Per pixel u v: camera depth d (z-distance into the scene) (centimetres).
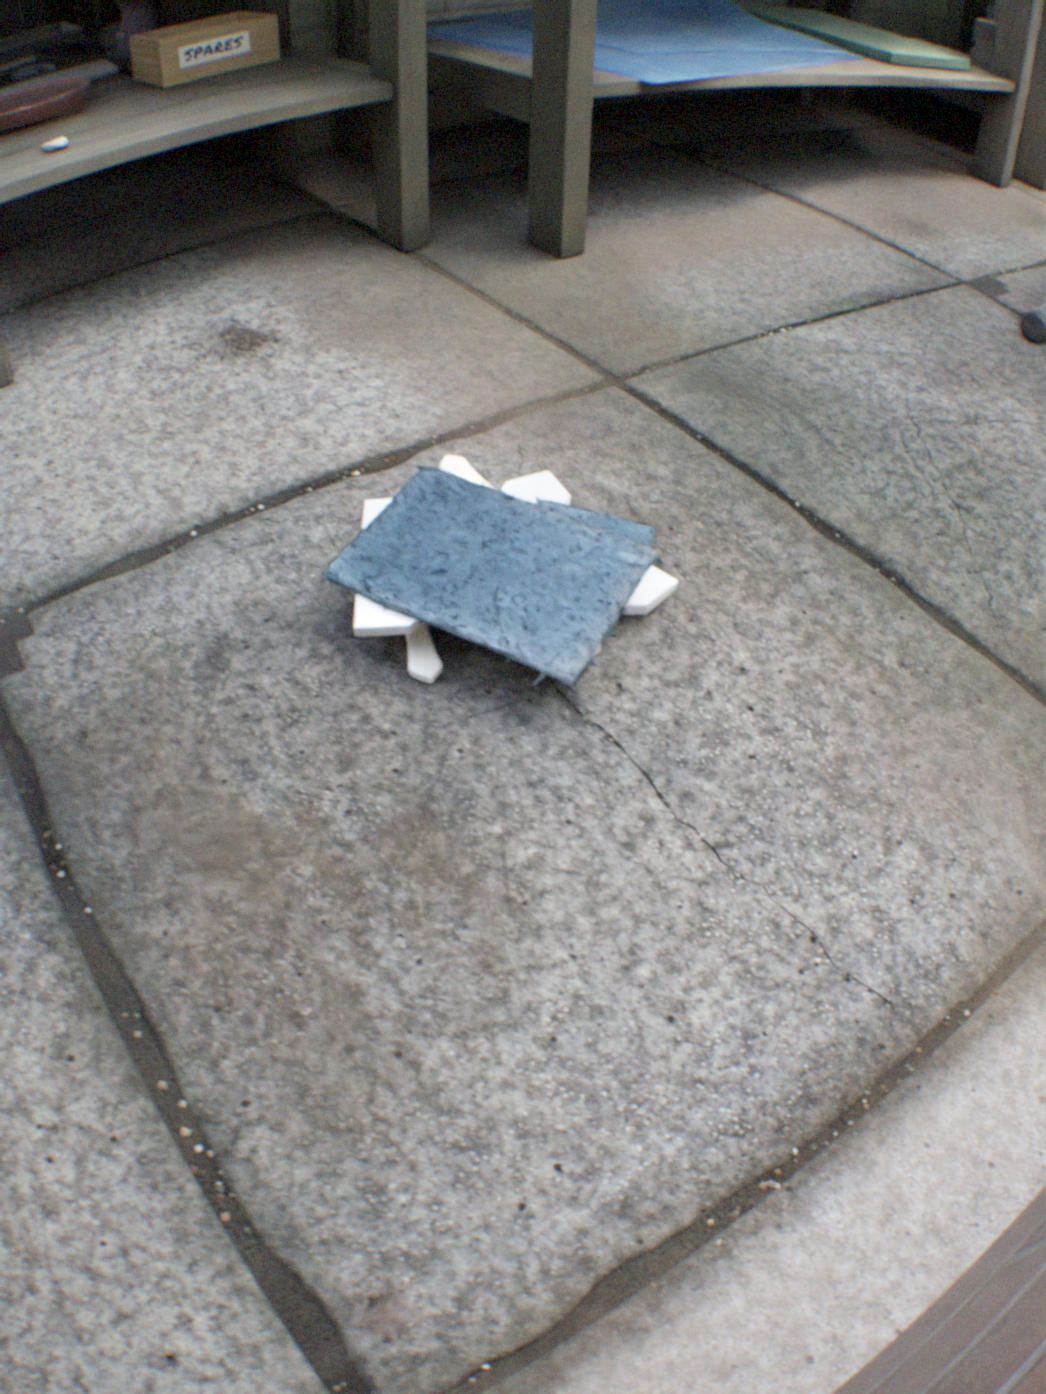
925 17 196.1
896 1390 27.4
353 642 68.1
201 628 68.8
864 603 72.1
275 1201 42.6
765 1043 48.9
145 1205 41.8
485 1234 42.0
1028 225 139.4
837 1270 40.4
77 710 63.4
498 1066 48.1
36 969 50.2
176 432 86.2
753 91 186.4
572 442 85.2
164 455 83.6
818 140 162.0
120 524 76.9
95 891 54.0
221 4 121.2
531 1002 50.6
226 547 75.0
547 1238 41.9
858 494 81.4
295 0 124.4
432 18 139.0
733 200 132.0
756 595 72.3
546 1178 44.0
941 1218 41.8
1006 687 66.6
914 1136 45.0
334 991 50.6
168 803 58.5
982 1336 25.4
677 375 93.7
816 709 64.8
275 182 135.7
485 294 105.8
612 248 115.9
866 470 84.0
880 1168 43.9
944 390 95.4
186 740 61.9
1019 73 136.2
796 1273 40.5
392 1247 41.4
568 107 98.2
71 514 78.0
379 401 89.4
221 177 139.4
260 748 61.7
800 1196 43.2
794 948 52.8
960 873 56.0
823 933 53.4
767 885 55.6
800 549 76.1
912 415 91.3
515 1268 40.9
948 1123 45.3
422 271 110.0
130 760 60.7
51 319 104.9
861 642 69.2
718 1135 45.5
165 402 90.0
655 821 58.6
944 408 92.8
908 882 55.6
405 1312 39.2
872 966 51.9
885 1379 30.5
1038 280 121.8
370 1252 41.1
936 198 143.5
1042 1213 36.2
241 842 56.6
